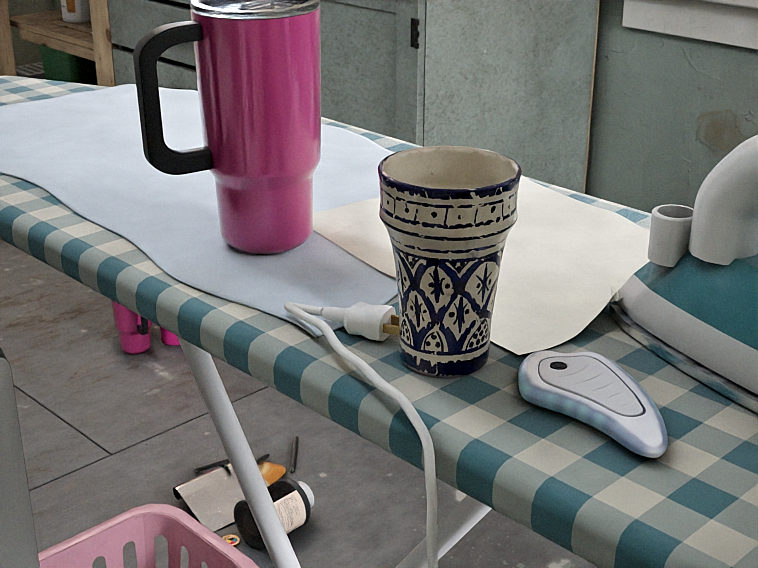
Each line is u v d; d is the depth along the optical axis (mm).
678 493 561
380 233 868
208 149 803
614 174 2694
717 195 641
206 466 2132
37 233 888
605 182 2719
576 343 709
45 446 2249
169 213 914
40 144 1086
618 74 2607
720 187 639
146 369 2539
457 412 632
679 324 675
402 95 2269
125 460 2204
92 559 1625
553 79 2527
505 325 729
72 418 2347
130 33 2910
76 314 2797
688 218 675
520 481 576
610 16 2578
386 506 2065
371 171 1009
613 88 2627
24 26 3423
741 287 640
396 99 2284
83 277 848
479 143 2412
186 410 2376
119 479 2144
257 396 2430
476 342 664
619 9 2556
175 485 2126
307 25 769
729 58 2398
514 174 644
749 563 512
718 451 596
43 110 1195
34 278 2996
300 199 823
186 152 797
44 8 4317
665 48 2501
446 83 2285
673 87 2514
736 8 2337
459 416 628
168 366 2552
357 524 2016
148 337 2604
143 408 2384
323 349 701
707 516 544
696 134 2506
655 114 2566
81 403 2402
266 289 779
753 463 586
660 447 581
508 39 2379
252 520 1932
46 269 3050
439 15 2214
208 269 811
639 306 708
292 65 770
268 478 2113
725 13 2357
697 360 666
